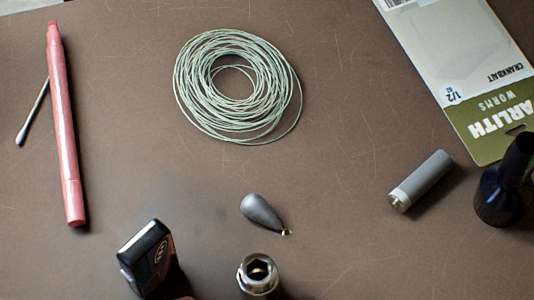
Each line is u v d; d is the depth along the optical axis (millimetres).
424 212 577
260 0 656
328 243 568
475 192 572
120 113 613
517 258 562
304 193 584
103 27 646
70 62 633
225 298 552
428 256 563
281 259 563
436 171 576
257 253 531
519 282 554
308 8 652
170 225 574
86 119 611
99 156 598
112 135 605
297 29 644
